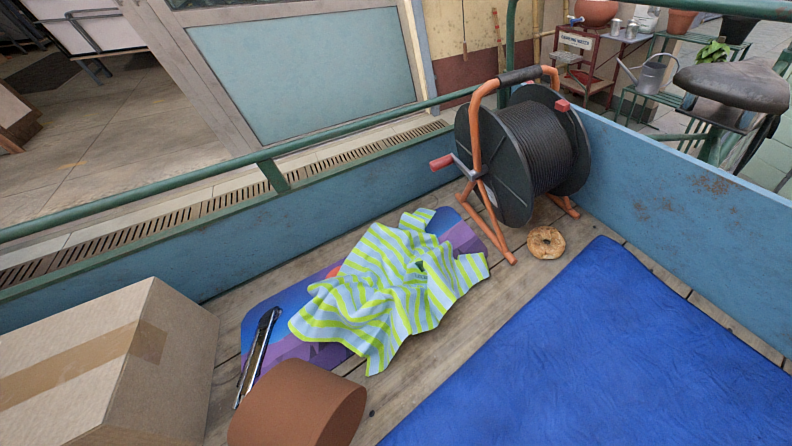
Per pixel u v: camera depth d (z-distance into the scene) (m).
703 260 0.509
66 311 0.374
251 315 0.514
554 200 0.737
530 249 0.614
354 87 1.990
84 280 0.412
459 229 0.671
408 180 0.711
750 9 0.331
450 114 2.396
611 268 0.561
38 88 2.899
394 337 0.428
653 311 0.515
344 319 0.452
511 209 0.556
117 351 0.336
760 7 0.325
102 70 3.096
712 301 0.528
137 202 1.560
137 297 0.389
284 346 0.473
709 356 0.457
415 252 0.593
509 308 0.525
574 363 0.450
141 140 2.085
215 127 1.678
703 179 0.453
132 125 2.268
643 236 0.600
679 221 0.517
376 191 0.665
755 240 0.427
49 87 2.921
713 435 0.383
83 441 0.283
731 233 0.451
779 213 0.389
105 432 0.291
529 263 0.601
